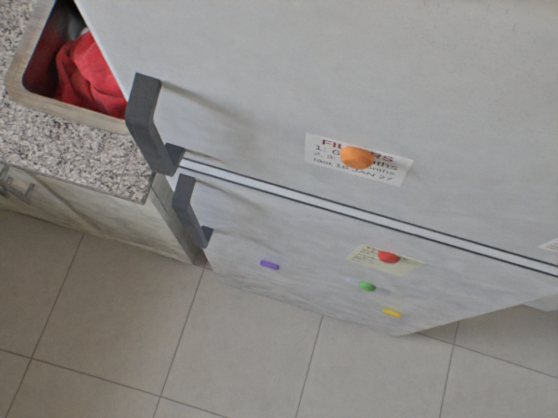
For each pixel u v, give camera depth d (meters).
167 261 1.933
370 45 0.395
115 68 0.551
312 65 0.440
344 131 0.531
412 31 0.369
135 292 1.906
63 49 1.248
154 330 1.876
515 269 0.779
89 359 1.852
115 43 0.504
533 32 0.341
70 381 1.836
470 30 0.353
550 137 0.442
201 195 0.897
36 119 1.132
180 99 0.573
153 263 1.931
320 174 0.655
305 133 0.561
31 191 1.338
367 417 1.819
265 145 0.621
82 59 1.197
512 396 1.842
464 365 1.862
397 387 1.842
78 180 1.102
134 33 0.477
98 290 1.907
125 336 1.871
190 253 1.737
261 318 1.890
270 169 0.689
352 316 1.674
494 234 0.675
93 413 1.813
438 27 0.358
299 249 1.053
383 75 0.425
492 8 0.336
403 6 0.349
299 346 1.869
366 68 0.422
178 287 1.912
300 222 0.875
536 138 0.449
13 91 1.144
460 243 0.754
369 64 0.417
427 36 0.369
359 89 0.453
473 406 1.833
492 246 0.717
